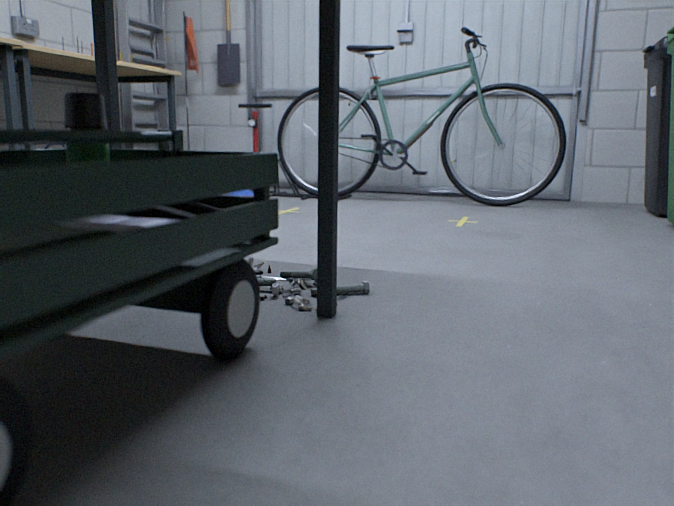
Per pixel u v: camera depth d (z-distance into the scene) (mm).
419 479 678
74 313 630
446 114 3832
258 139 4264
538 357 1059
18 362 1006
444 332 1188
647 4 3327
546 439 772
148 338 1131
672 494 656
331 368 997
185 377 953
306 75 4087
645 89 3409
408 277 1646
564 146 3172
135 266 711
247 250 997
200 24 4230
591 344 1129
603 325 1245
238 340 1027
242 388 914
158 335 1149
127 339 1124
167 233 770
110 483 663
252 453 729
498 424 810
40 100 3312
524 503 636
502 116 3724
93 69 3260
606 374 987
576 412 849
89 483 662
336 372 981
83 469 690
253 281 1067
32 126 2577
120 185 674
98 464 700
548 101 3158
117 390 902
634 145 3478
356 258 1891
